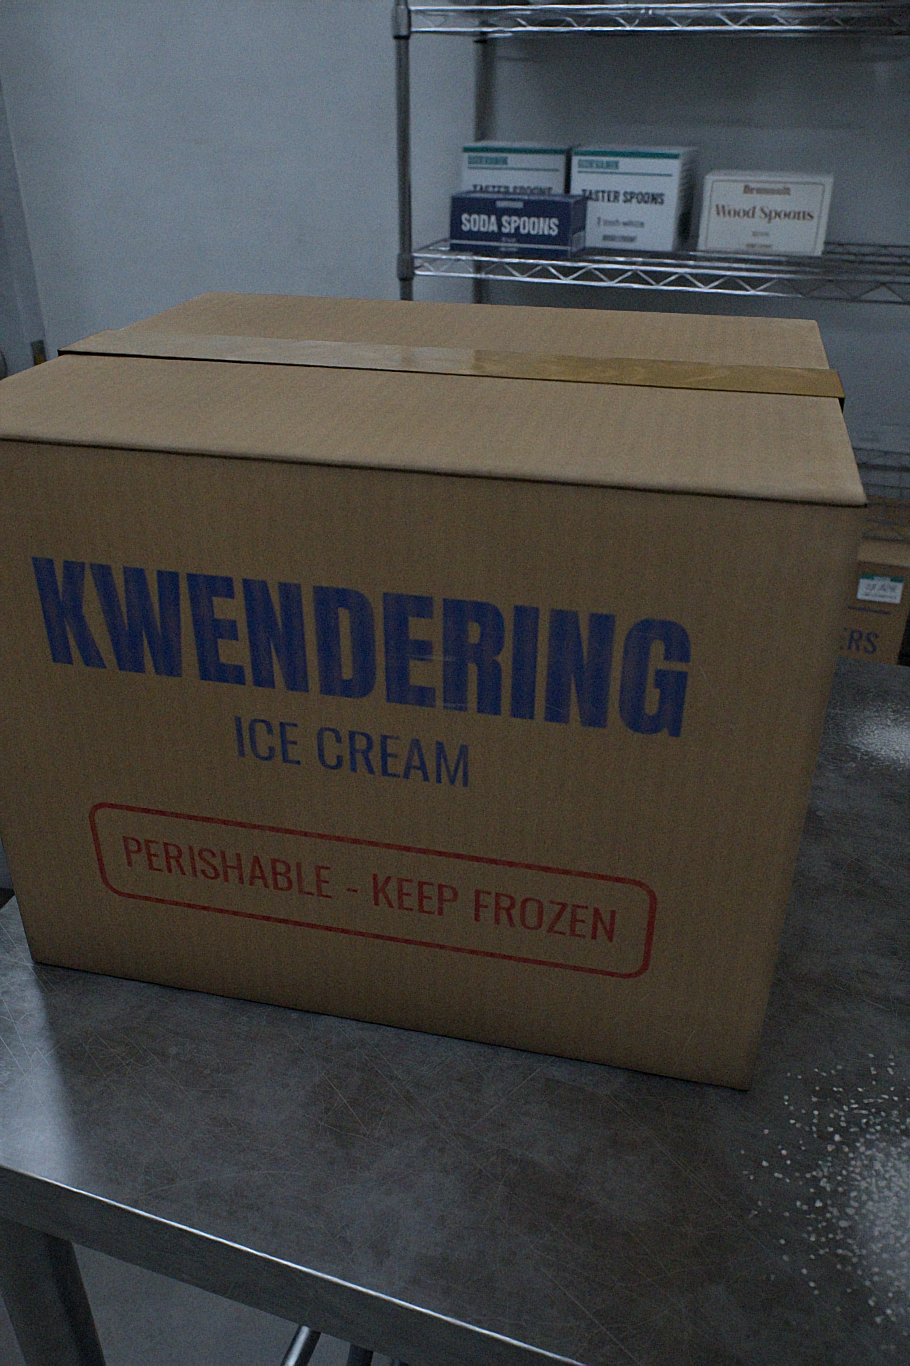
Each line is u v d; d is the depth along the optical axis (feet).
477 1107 1.609
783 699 1.303
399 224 6.417
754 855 1.421
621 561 1.265
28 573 1.462
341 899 1.625
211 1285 1.486
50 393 1.525
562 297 7.814
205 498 1.347
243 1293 1.468
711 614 1.272
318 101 7.726
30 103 8.434
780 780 1.358
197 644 1.456
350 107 7.674
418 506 1.288
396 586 1.346
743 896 1.457
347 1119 1.590
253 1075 1.659
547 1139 1.562
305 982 1.730
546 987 1.621
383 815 1.529
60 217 8.808
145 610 1.447
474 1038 1.707
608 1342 1.314
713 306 7.512
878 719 2.564
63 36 8.102
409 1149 1.547
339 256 8.207
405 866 1.566
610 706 1.362
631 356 1.718
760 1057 1.692
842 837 2.173
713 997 1.556
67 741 1.593
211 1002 1.787
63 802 1.656
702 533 1.226
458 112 7.459
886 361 7.320
